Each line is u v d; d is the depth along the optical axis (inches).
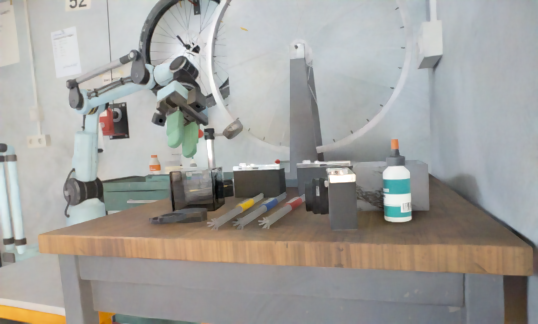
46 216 96.44
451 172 31.05
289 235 17.08
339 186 17.05
